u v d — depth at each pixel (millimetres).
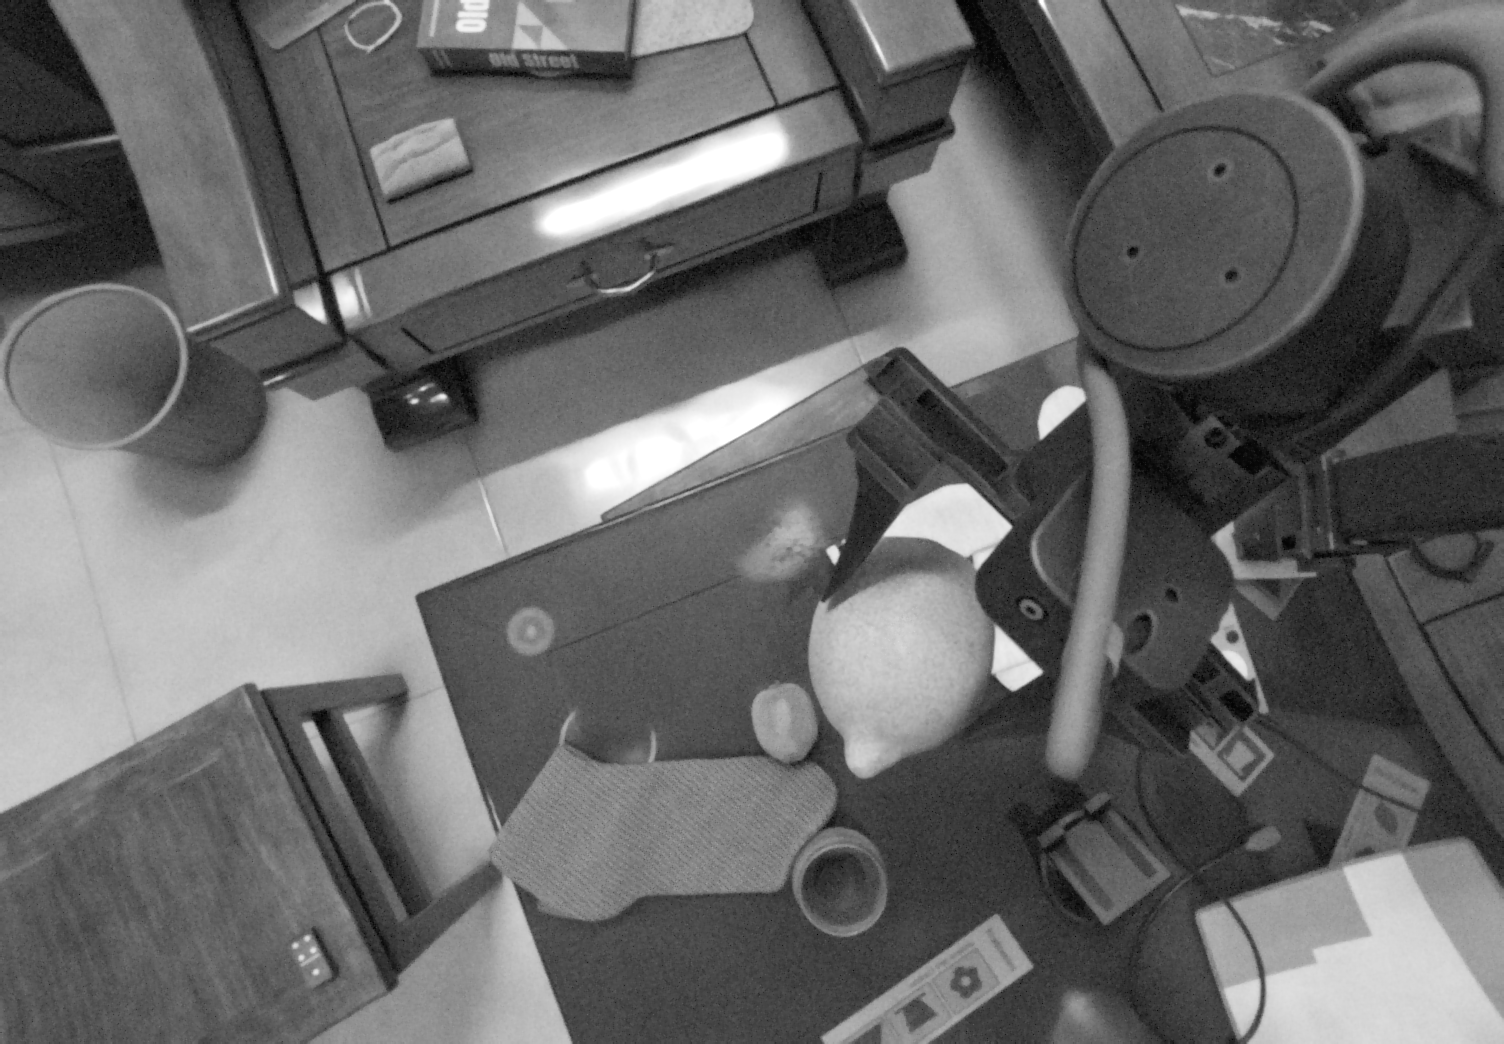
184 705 1200
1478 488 432
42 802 807
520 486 1253
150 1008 781
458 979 1147
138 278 1299
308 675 1209
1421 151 171
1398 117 851
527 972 1150
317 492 1249
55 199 1018
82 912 793
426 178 893
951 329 1294
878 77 814
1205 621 192
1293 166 159
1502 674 836
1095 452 172
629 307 1296
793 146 917
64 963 788
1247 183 166
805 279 1305
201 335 765
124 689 1203
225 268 766
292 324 817
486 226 900
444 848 1174
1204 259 171
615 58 897
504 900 1164
